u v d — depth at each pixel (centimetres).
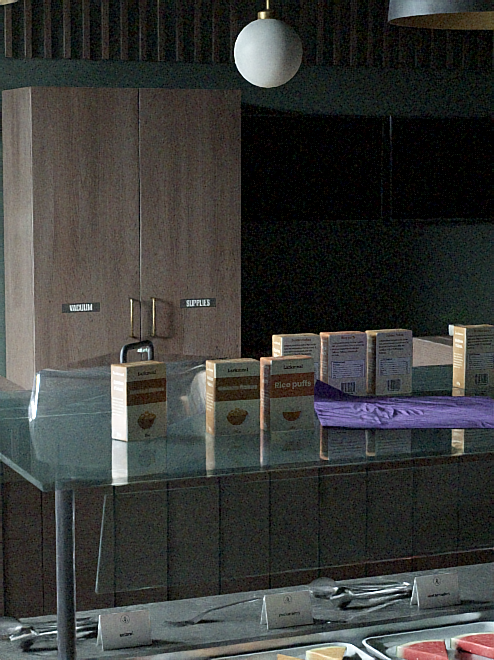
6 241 685.7
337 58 744.0
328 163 743.9
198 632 274.6
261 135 728.6
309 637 272.8
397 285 772.3
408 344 257.4
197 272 675.4
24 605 400.4
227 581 422.6
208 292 678.5
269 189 733.2
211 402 218.7
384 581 307.6
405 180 761.3
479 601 293.7
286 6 730.7
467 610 286.8
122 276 662.1
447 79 771.1
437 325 783.8
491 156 779.1
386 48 753.8
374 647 274.4
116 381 214.9
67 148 646.6
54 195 646.5
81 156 649.3
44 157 643.1
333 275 757.7
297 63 485.3
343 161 746.9
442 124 766.1
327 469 431.0
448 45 767.1
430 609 288.5
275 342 250.4
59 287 651.6
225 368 217.5
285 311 749.5
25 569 399.5
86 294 656.6
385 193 764.2
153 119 660.1
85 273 655.4
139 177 660.9
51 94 641.4
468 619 285.5
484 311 793.9
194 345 678.5
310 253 751.5
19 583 399.2
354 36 746.3
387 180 760.2
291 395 222.0
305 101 742.0
